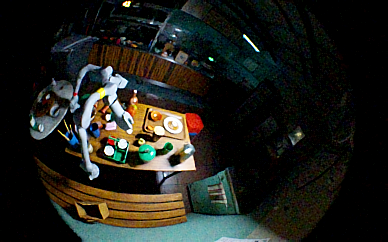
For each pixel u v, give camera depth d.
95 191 0.467
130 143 0.721
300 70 1.708
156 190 1.169
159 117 1.019
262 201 0.667
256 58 3.268
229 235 0.300
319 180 0.211
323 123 1.067
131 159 0.651
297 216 0.128
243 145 3.078
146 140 0.820
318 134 1.191
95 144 0.530
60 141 0.572
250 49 3.567
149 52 1.692
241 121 2.988
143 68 1.958
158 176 1.324
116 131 0.702
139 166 0.654
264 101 2.391
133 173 1.152
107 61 1.499
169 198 0.835
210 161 2.007
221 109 3.780
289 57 1.993
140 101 2.009
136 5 0.764
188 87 2.649
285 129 2.184
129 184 1.022
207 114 3.037
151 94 2.320
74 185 0.331
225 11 2.461
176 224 0.655
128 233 0.310
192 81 2.523
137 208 0.608
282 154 2.097
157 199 0.770
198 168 1.765
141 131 0.843
